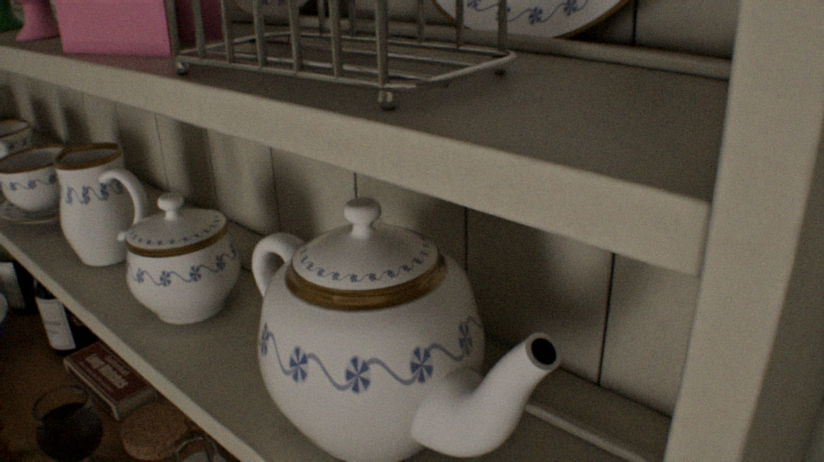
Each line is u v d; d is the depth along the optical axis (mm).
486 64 243
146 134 752
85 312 528
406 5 423
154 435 880
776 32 119
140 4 343
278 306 335
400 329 316
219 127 278
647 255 161
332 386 318
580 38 348
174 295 473
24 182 653
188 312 490
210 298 488
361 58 313
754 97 127
